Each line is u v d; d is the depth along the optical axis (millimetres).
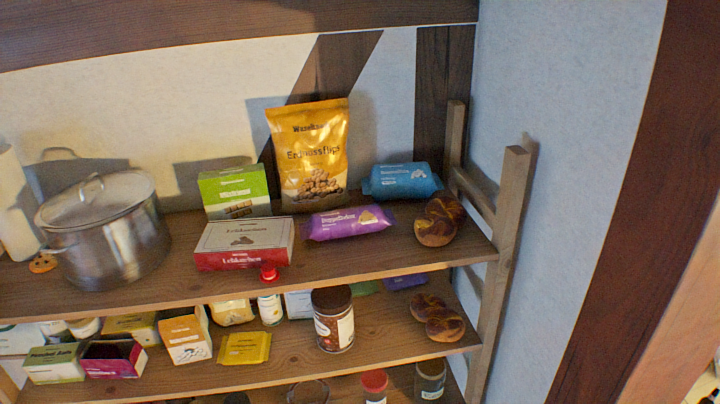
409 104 975
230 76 874
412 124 1002
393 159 1042
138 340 952
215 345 973
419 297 1027
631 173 517
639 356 526
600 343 611
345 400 1131
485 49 893
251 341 962
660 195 471
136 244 756
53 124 853
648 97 471
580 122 612
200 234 912
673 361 551
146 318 963
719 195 389
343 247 844
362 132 990
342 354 936
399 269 778
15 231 806
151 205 787
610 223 569
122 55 813
